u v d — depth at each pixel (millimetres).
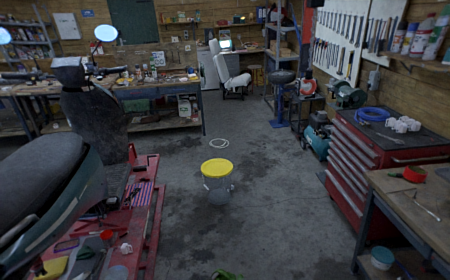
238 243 2418
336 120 2393
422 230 1323
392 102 2410
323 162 3447
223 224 2622
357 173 2101
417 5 2098
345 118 2265
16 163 1233
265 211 2744
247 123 4574
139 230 1928
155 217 2691
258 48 5960
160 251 2391
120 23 5893
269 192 2994
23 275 1056
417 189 1574
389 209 1563
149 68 4129
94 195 1462
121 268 1645
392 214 1542
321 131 3229
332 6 3180
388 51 2184
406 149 1828
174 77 4062
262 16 5838
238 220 2656
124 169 2052
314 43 3682
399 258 1987
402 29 2058
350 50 2896
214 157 3687
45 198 1105
